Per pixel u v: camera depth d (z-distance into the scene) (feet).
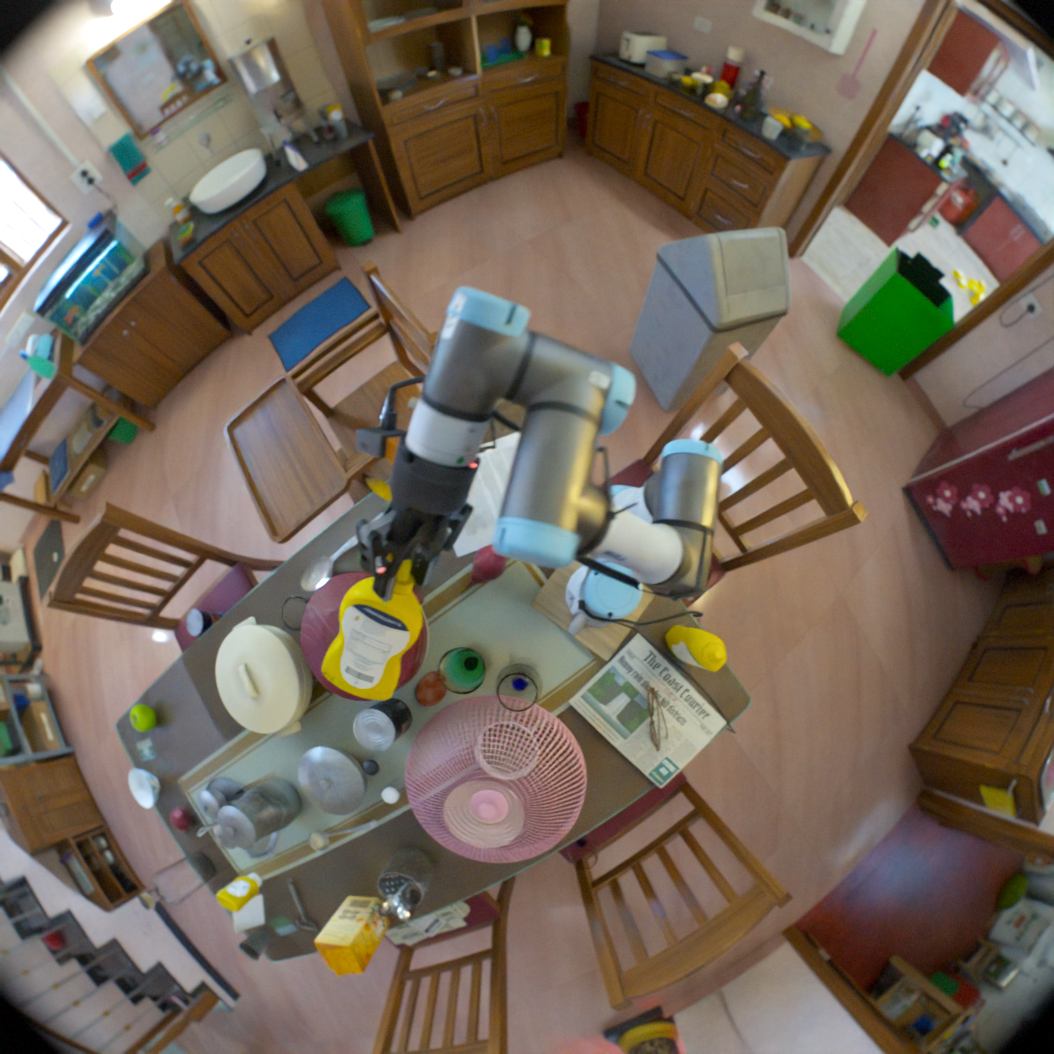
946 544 4.870
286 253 5.327
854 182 6.040
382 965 3.992
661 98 4.542
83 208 2.667
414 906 1.958
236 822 1.845
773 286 3.481
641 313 4.962
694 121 4.533
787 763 4.641
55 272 2.827
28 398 3.310
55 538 5.571
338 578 2.349
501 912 3.199
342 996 3.740
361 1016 3.617
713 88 4.257
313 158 4.227
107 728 4.765
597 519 1.027
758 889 1.816
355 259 6.525
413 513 1.194
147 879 4.058
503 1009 1.894
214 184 4.028
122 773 4.584
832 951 3.653
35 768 3.319
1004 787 2.432
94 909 2.446
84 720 4.766
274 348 6.137
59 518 5.073
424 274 6.352
